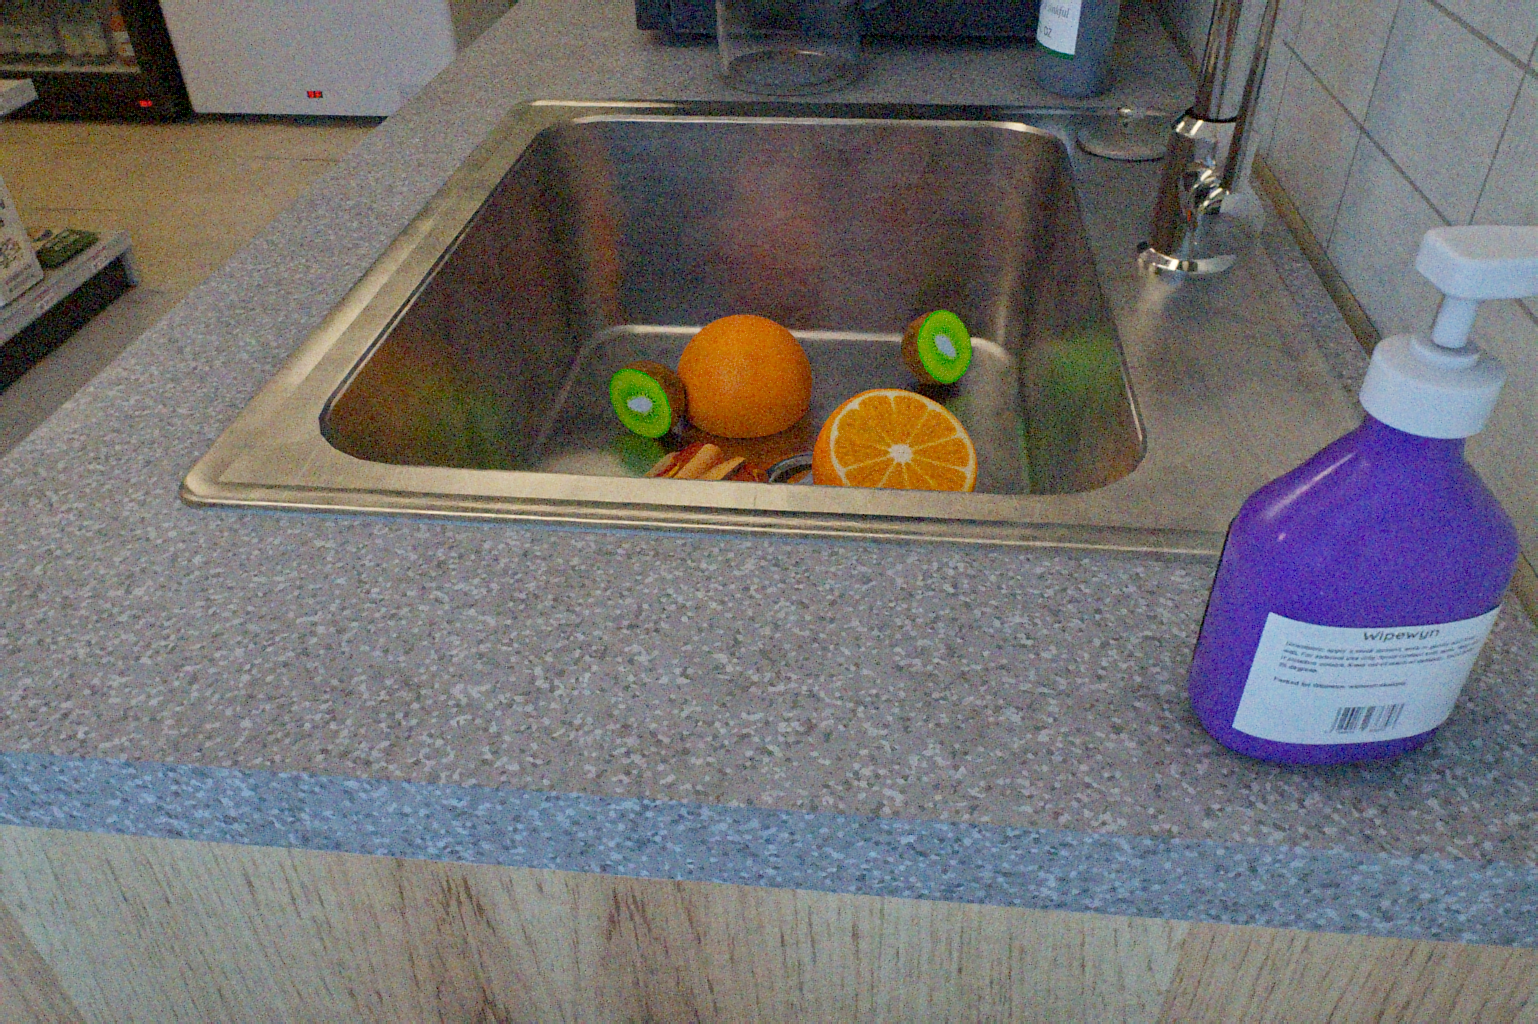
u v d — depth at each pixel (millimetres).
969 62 971
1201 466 488
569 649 408
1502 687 386
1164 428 512
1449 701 349
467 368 703
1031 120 844
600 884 384
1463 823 342
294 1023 463
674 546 454
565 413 855
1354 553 312
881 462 682
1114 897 359
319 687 395
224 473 495
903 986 401
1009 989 396
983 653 403
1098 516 461
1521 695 383
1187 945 370
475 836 375
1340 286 655
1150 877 352
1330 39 691
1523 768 359
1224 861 344
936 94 904
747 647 407
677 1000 422
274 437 517
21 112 3697
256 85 3571
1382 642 325
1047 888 360
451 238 691
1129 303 609
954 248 896
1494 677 390
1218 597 351
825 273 918
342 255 679
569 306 904
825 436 684
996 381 882
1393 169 594
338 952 427
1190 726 375
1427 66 561
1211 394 534
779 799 353
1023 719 378
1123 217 700
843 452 681
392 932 415
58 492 490
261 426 525
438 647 410
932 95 902
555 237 871
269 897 409
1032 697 386
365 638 414
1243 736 356
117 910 425
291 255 680
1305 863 340
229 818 383
